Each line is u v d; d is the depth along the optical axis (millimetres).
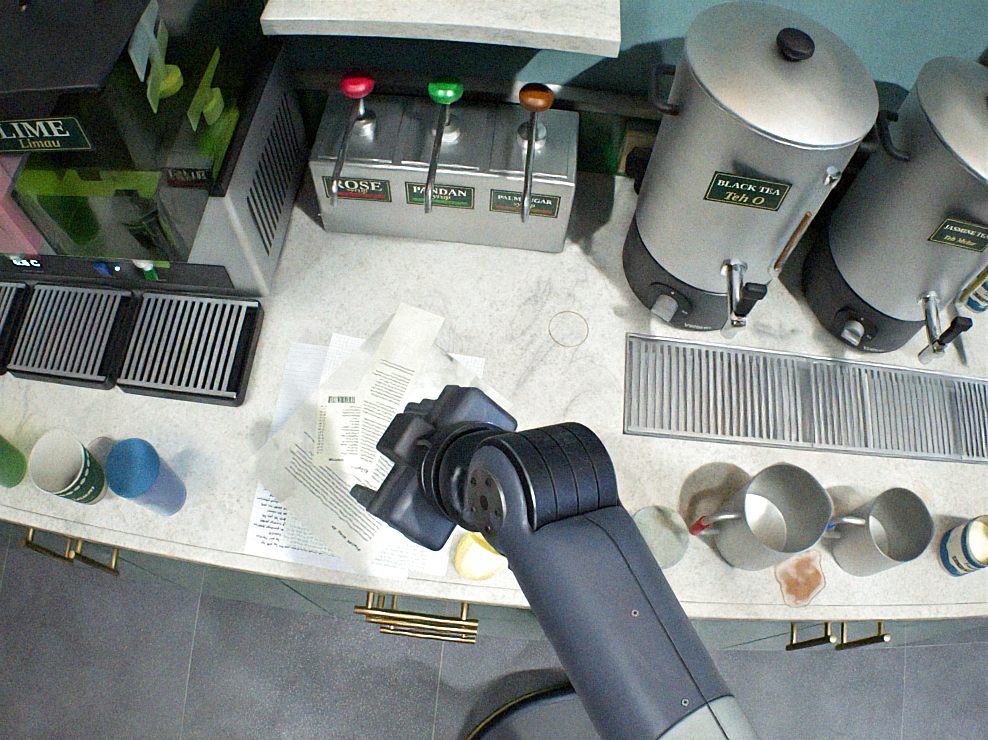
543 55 985
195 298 1031
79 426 980
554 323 1069
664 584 383
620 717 342
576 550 383
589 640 362
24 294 1029
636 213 985
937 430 1025
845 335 1001
